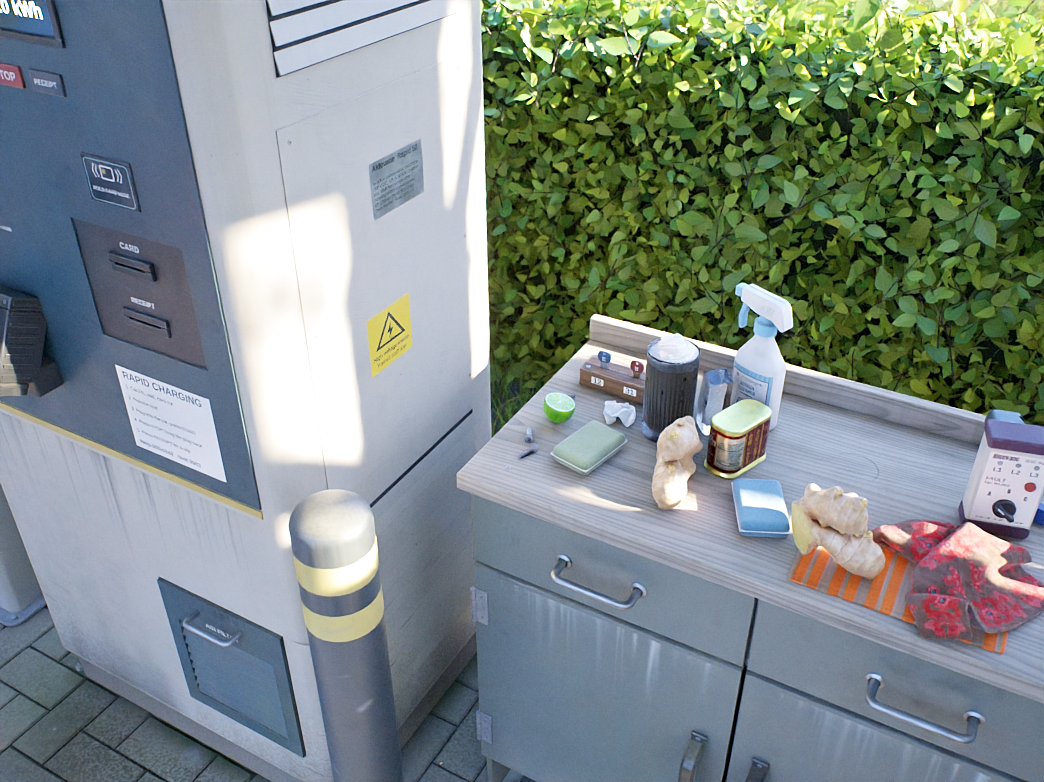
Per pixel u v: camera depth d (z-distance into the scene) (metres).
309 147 1.234
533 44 2.401
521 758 1.737
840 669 1.260
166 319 1.327
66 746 2.027
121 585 1.810
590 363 1.624
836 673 1.267
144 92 1.125
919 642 1.159
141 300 1.335
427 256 1.550
